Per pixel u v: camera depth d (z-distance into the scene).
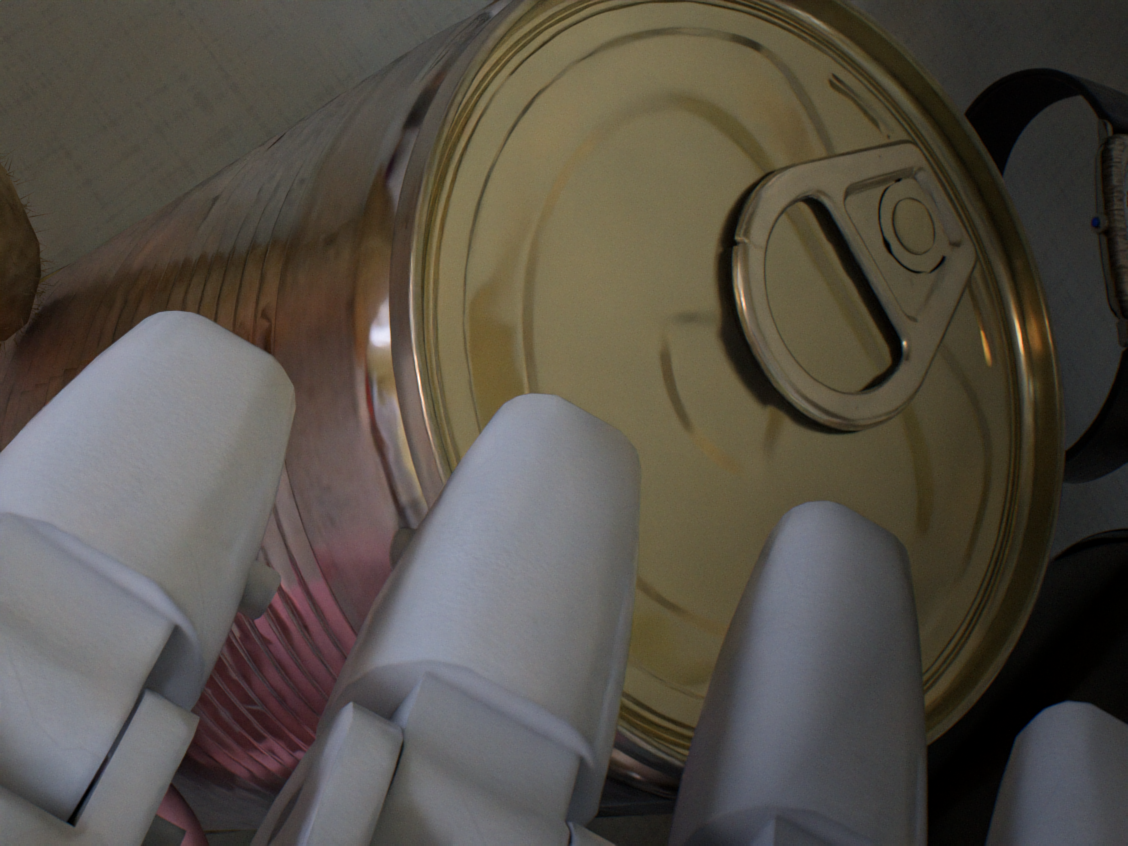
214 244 0.185
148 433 0.097
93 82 0.271
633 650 0.154
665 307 0.164
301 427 0.160
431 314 0.153
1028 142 0.349
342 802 0.084
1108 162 0.288
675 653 0.155
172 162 0.273
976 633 0.170
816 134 0.176
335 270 0.158
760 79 0.175
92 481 0.093
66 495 0.091
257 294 0.171
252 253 0.174
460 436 0.152
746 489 0.163
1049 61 0.358
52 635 0.086
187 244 0.193
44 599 0.087
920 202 0.179
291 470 0.162
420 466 0.148
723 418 0.164
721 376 0.165
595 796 0.095
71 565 0.089
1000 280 0.182
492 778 0.091
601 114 0.166
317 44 0.287
